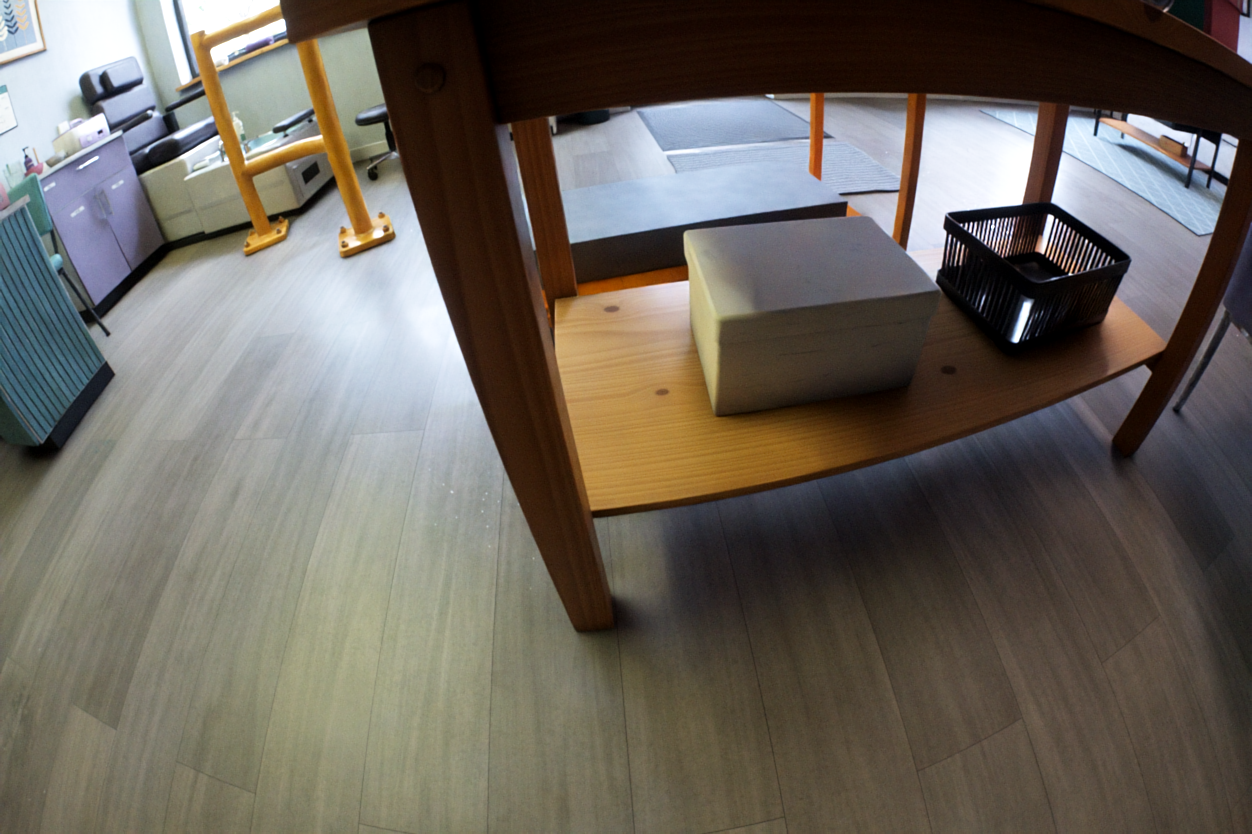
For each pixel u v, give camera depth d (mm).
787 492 771
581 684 561
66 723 367
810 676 510
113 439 1069
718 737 468
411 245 1795
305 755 457
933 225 1422
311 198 2537
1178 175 1606
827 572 635
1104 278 527
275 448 1006
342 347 1310
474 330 327
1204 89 211
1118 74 228
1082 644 374
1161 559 391
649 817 390
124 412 1174
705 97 265
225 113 1783
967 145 2058
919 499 691
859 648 522
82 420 1159
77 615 581
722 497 543
